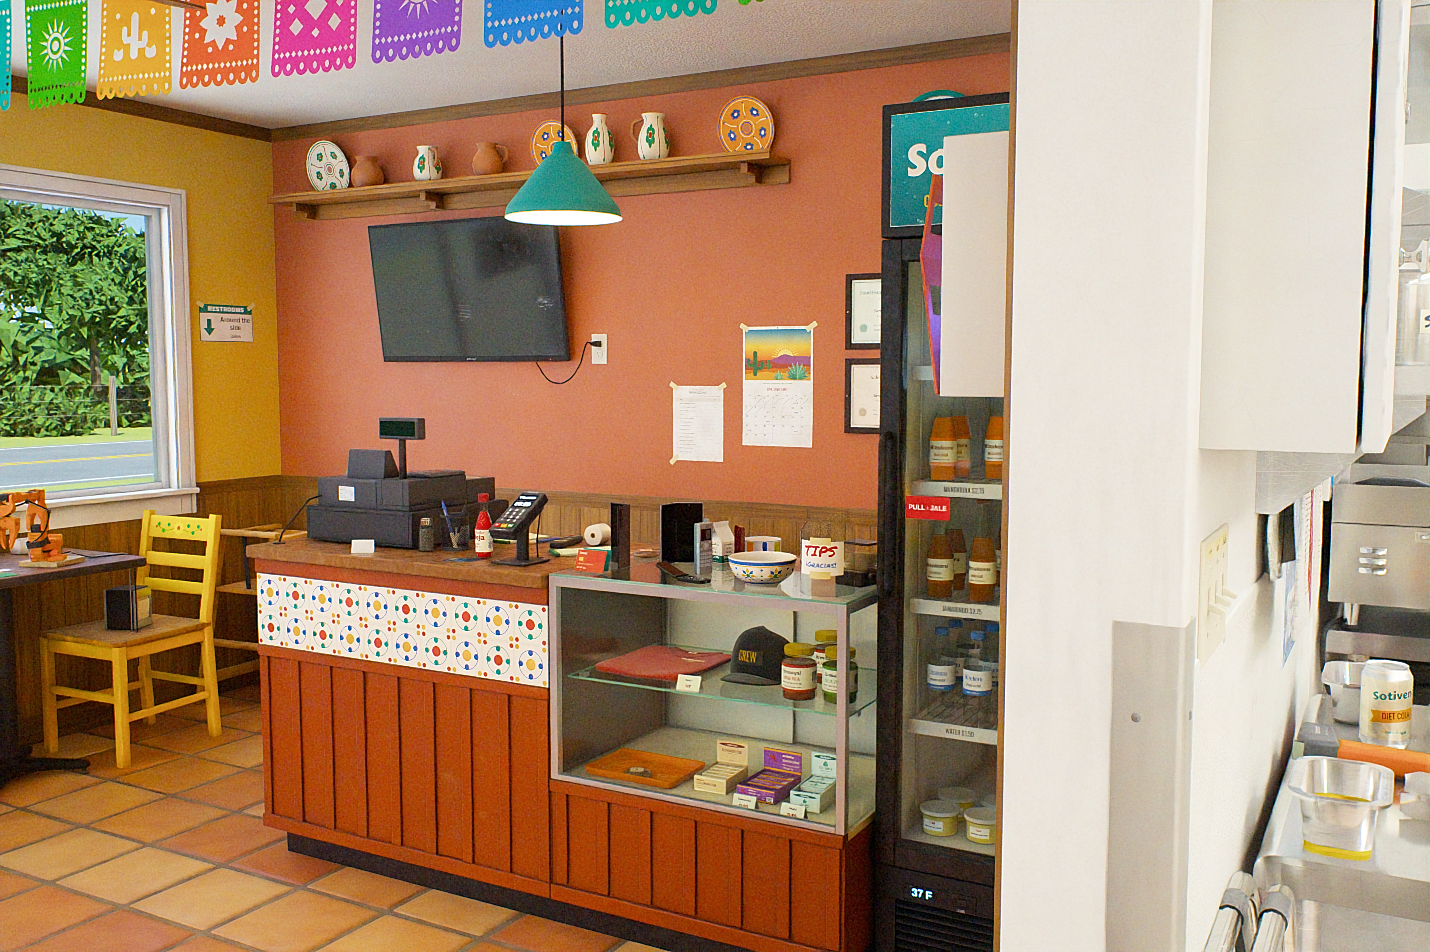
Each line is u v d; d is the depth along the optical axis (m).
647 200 4.719
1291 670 2.005
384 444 5.456
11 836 3.831
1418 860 1.399
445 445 5.288
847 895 2.790
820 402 4.433
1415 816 1.525
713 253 4.599
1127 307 1.013
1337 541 2.494
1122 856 1.044
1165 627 1.013
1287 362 1.016
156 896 3.401
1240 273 1.028
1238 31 1.016
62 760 4.399
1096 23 1.009
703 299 4.633
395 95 4.949
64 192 4.802
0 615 4.286
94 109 4.899
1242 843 1.468
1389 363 1.045
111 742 4.799
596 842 3.098
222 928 3.206
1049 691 1.067
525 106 4.954
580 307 4.903
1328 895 1.390
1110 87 1.007
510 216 3.251
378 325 5.423
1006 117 2.604
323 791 3.554
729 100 4.522
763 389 4.538
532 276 4.886
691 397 4.687
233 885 3.471
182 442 5.296
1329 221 0.994
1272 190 1.012
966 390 1.215
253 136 5.560
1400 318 1.347
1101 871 1.056
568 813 3.134
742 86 4.492
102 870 3.575
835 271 4.369
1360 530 2.472
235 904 3.349
